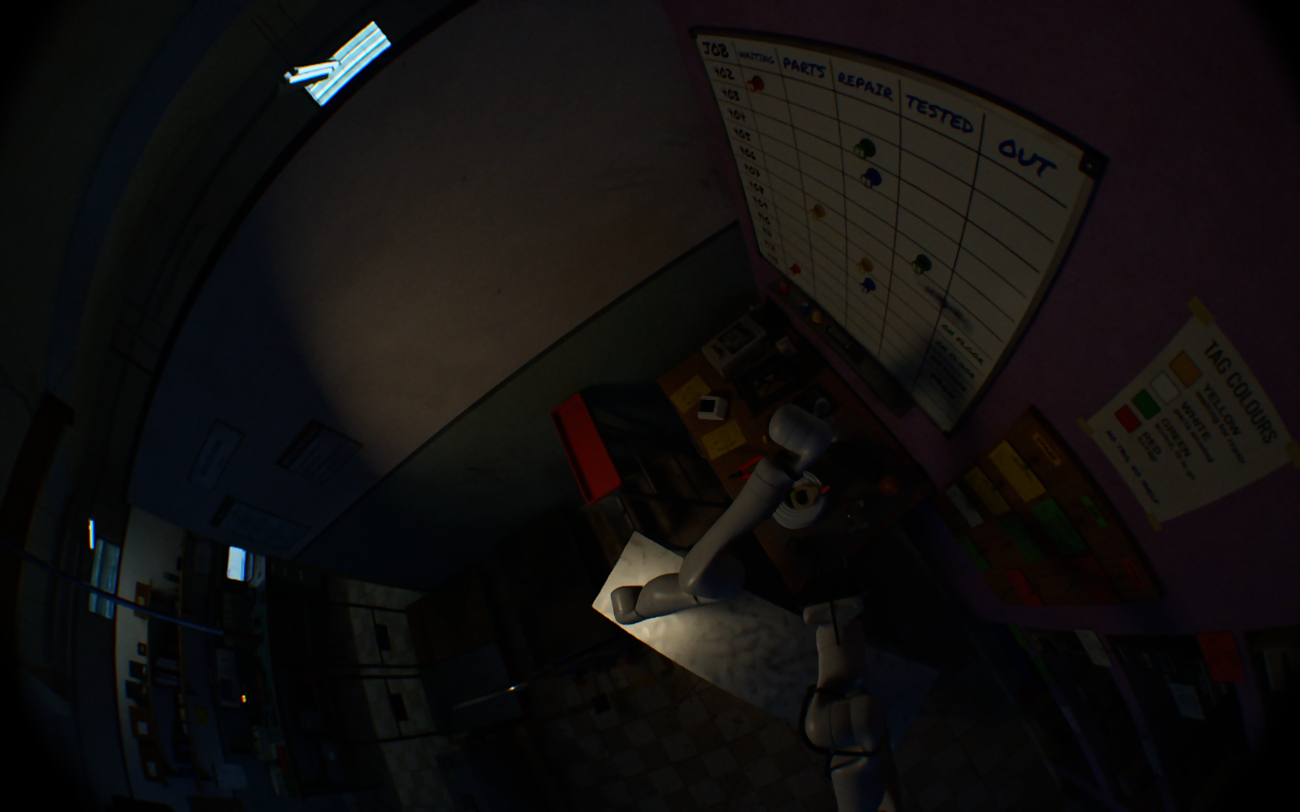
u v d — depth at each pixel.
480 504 1.728
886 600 1.479
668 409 1.862
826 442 0.597
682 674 1.638
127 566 1.032
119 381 2.240
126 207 0.828
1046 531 0.518
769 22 0.484
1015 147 0.277
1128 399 0.275
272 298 0.706
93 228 0.621
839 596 0.544
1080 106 0.178
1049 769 0.631
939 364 0.680
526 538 1.995
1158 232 0.162
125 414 2.496
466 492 1.617
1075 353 0.348
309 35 1.892
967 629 1.208
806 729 0.364
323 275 0.757
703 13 0.593
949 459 0.848
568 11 0.616
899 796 0.354
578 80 0.746
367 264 0.807
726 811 1.180
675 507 2.088
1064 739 0.619
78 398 1.286
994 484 0.657
